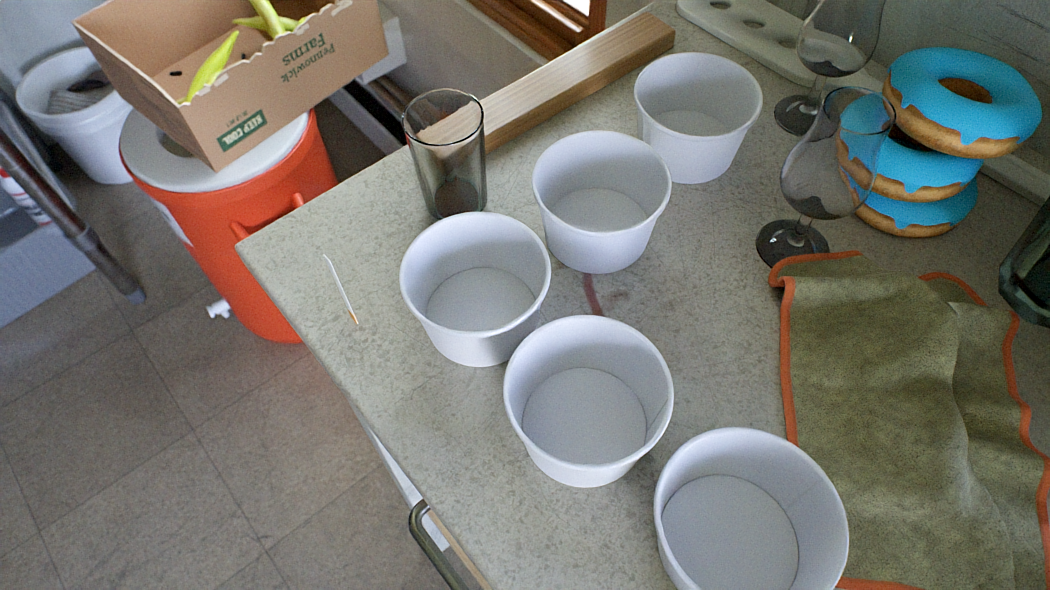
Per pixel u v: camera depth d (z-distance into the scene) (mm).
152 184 1070
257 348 1469
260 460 1332
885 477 392
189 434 1365
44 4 1621
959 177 457
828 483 355
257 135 1084
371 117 1651
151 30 1143
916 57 470
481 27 1110
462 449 431
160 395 1414
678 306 484
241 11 1248
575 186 533
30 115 1543
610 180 529
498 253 485
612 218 520
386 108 1718
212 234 1149
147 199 1711
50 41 1679
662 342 469
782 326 470
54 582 1219
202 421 1380
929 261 499
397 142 1602
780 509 399
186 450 1347
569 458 418
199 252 1215
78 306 1541
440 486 419
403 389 455
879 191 475
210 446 1350
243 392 1413
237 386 1421
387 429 440
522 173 558
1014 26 523
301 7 1285
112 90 1647
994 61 466
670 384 387
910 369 425
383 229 530
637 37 617
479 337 410
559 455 419
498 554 396
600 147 507
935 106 436
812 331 464
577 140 500
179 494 1300
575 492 414
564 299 490
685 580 331
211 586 1208
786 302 472
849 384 433
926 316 435
